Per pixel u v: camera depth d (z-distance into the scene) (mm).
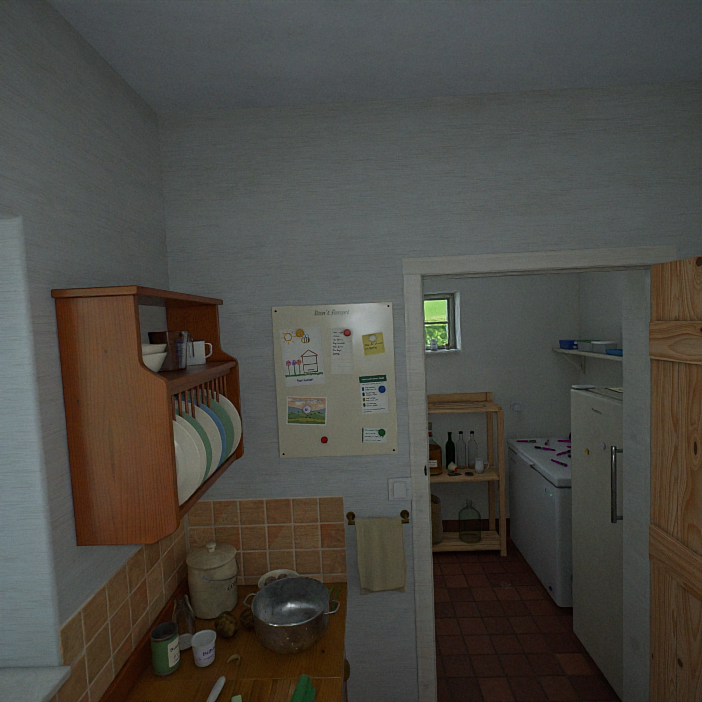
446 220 1565
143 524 1026
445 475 3418
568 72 1422
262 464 1645
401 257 1578
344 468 1637
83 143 1131
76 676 1012
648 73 1450
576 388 2341
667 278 1461
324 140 1556
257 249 1589
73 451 1018
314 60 1294
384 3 1075
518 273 1586
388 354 1595
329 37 1192
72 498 1033
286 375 1610
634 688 1793
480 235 1565
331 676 1220
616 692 2061
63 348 1002
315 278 1591
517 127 1536
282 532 1656
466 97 1533
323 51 1253
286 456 1632
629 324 1723
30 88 953
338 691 1170
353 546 1657
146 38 1164
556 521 2675
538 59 1342
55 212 1015
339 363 1601
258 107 1554
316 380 1608
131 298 990
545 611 2725
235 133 1563
